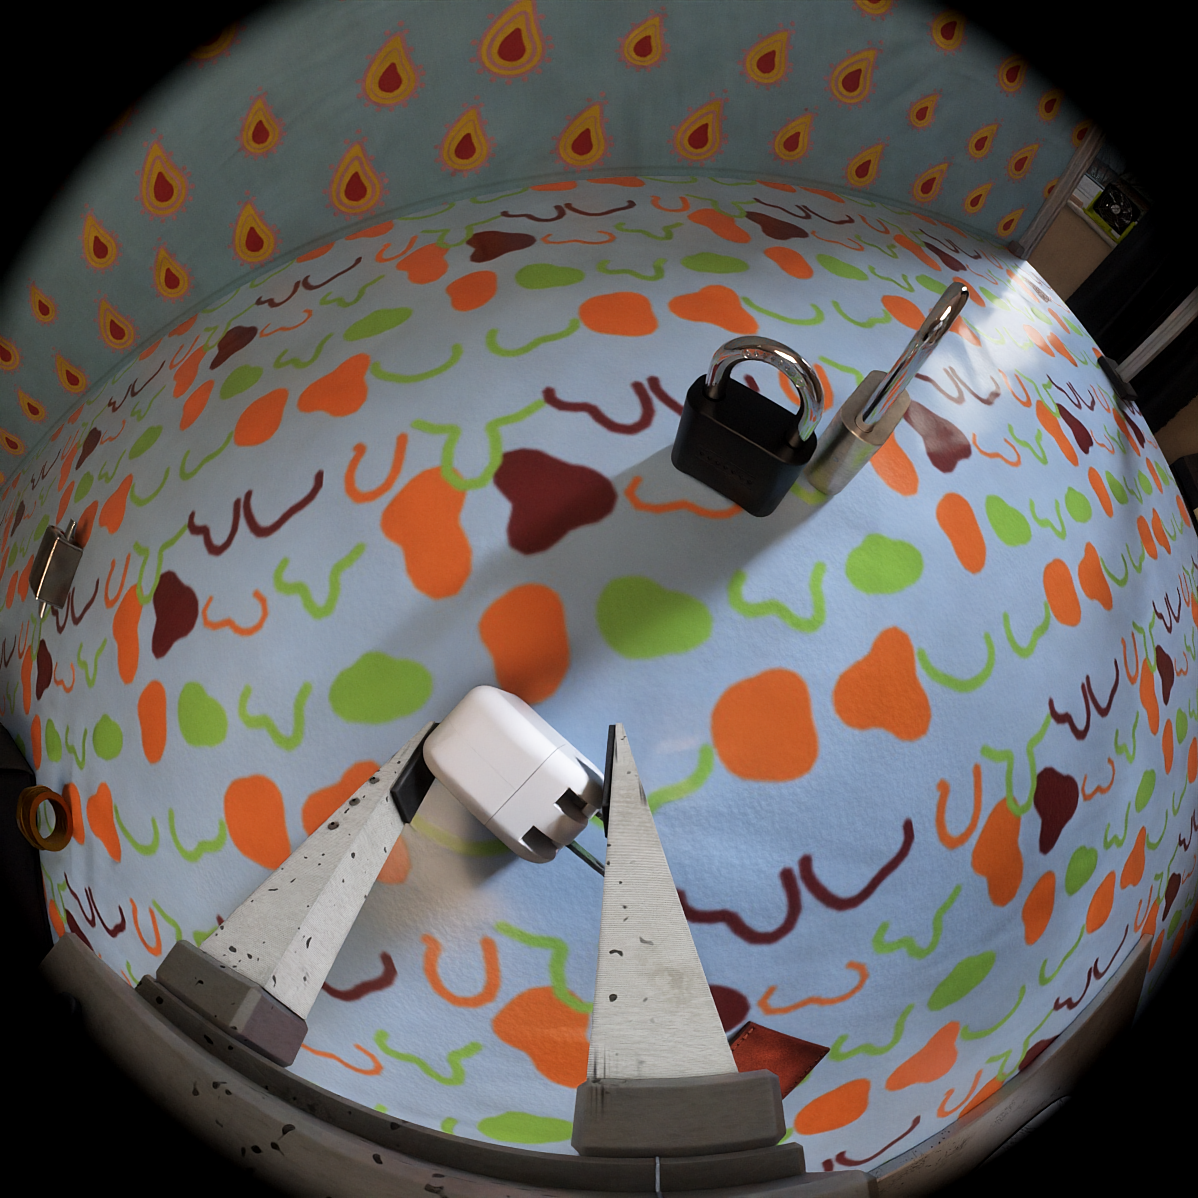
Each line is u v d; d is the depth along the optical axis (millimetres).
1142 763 132
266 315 228
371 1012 112
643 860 74
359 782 143
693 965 51
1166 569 176
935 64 112
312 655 157
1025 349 234
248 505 178
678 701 154
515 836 97
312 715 150
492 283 221
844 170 264
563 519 174
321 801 140
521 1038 113
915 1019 106
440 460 182
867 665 157
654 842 78
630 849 76
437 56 132
